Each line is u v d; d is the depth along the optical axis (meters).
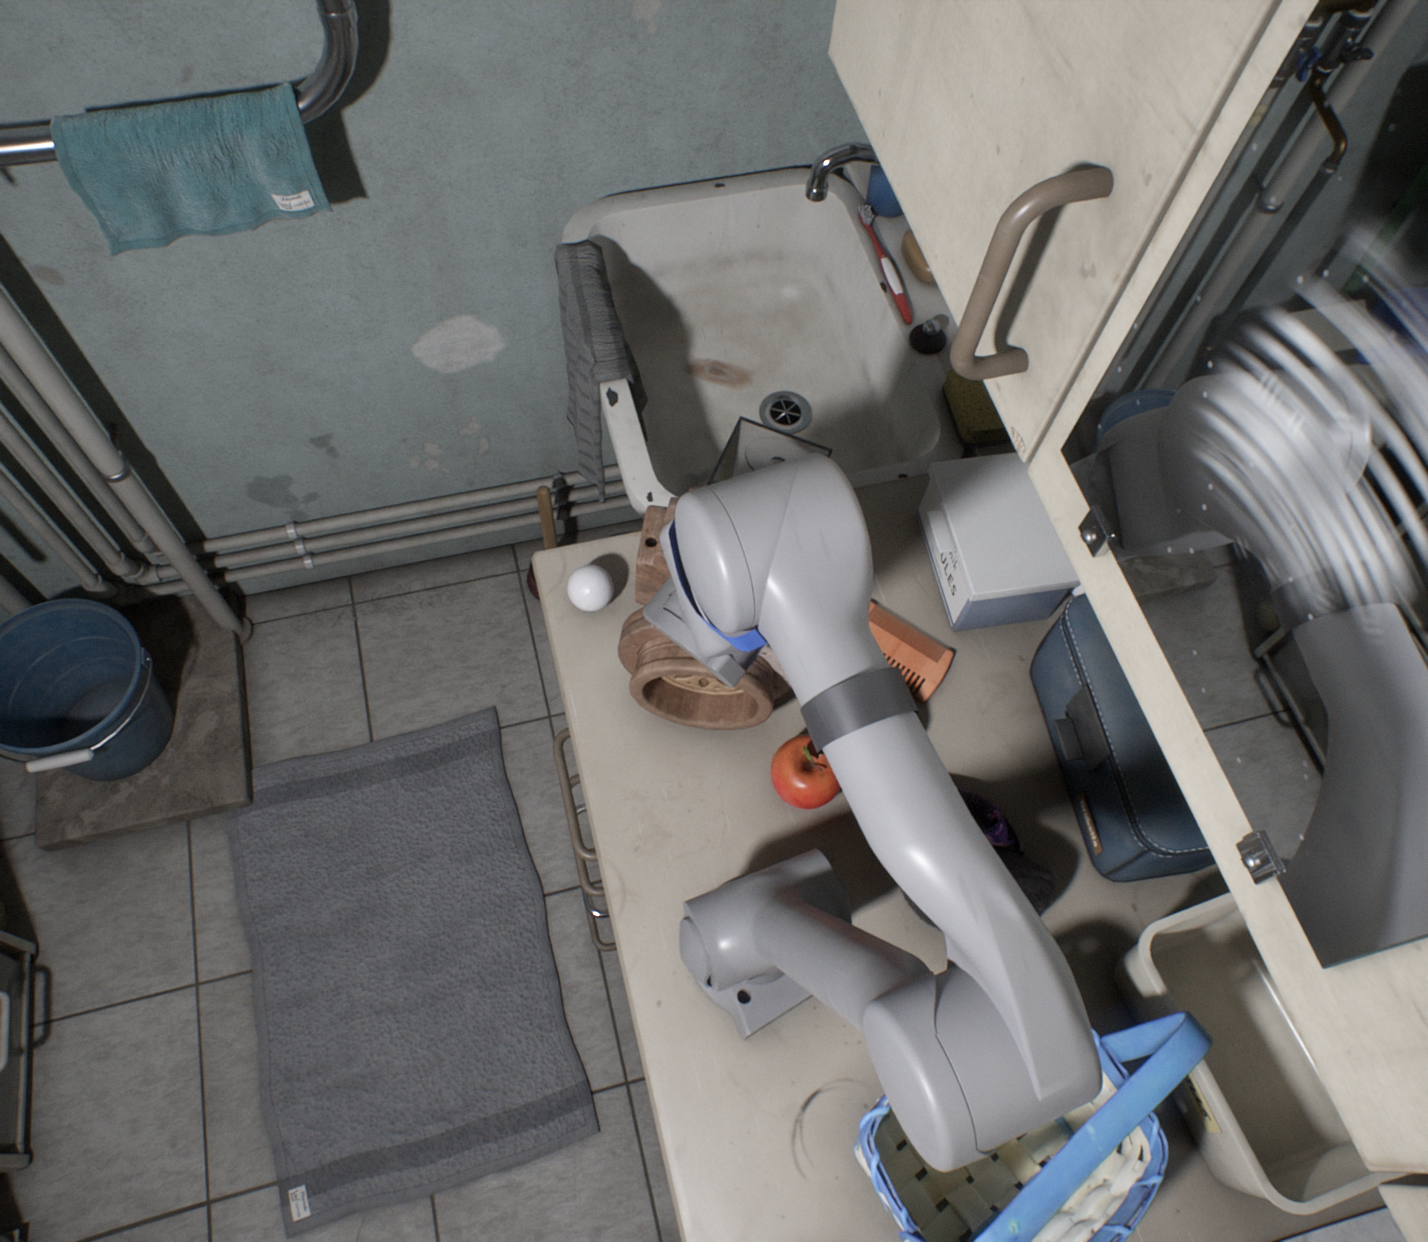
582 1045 1.649
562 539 2.060
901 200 0.573
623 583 1.015
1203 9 0.332
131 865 1.740
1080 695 0.872
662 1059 0.826
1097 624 0.885
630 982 0.853
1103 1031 0.851
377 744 1.845
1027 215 0.395
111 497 1.561
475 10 1.144
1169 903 0.900
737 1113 0.811
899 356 1.291
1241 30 0.319
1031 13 0.421
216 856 1.753
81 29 1.063
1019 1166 0.799
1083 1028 0.406
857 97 0.602
